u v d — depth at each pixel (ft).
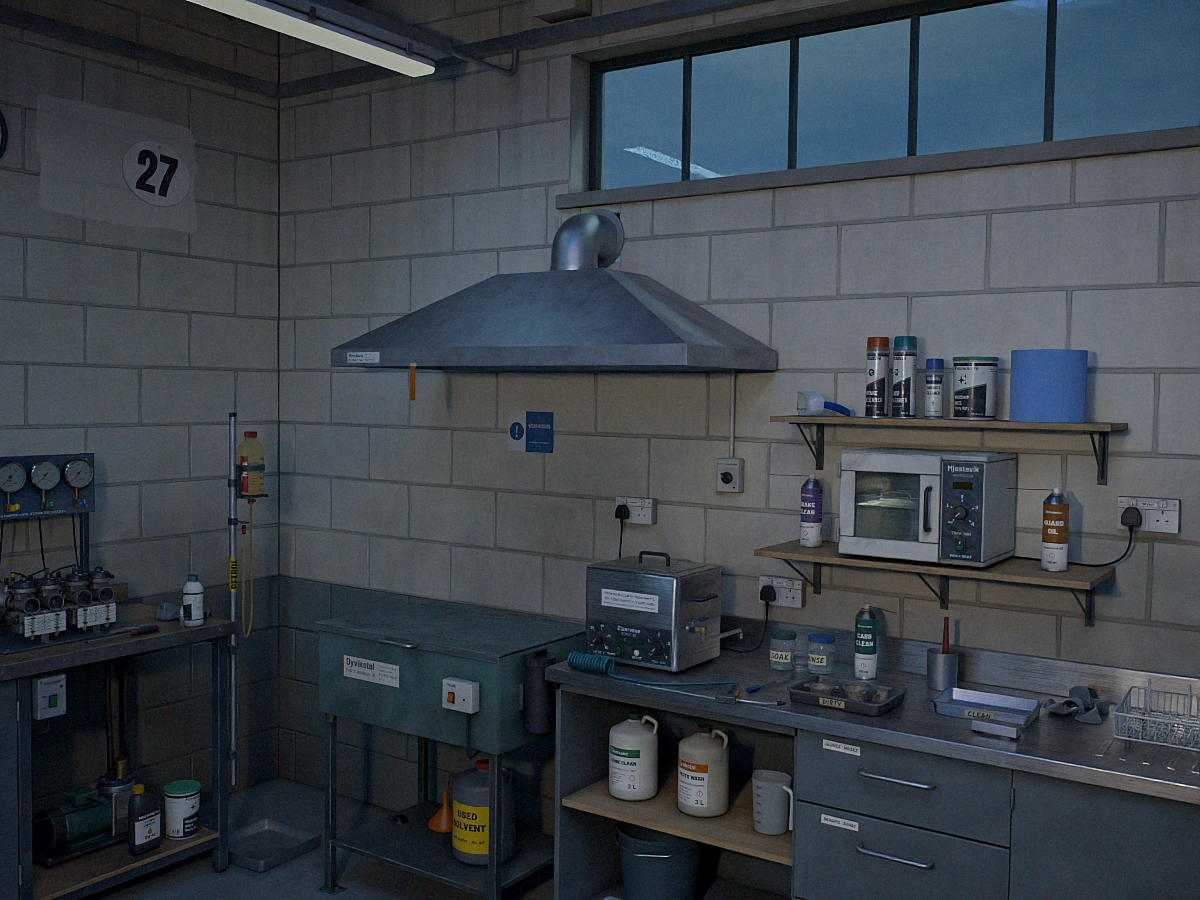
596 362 10.801
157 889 12.816
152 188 14.490
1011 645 10.641
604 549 13.207
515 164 13.766
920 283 11.021
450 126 14.336
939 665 10.439
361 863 13.589
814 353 11.662
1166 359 9.827
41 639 11.862
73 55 13.592
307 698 16.165
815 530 11.105
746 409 12.114
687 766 10.889
